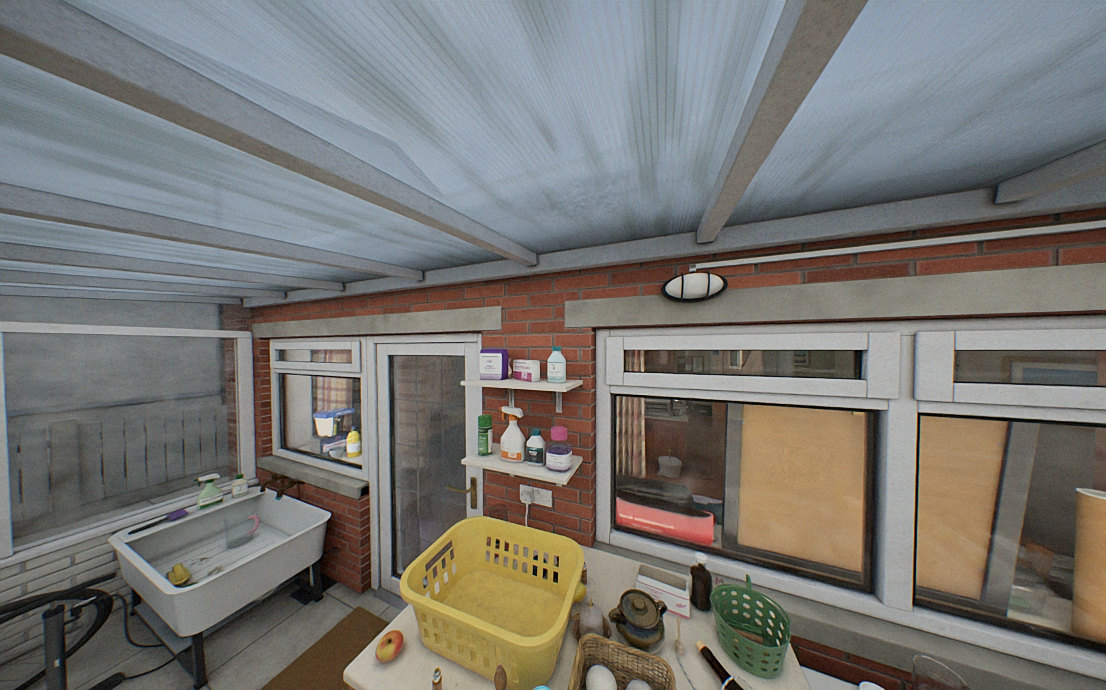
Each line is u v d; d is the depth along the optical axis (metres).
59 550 1.324
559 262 0.995
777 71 0.253
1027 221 0.612
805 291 0.763
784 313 0.783
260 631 1.351
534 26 0.250
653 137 0.408
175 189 0.501
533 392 1.101
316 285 1.352
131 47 0.242
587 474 1.021
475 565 0.914
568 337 1.037
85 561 1.386
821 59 0.243
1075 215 0.587
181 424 2.718
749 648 0.663
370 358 1.554
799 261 0.768
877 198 0.657
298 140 0.352
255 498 1.859
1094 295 0.579
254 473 1.975
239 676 1.166
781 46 0.240
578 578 0.696
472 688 0.598
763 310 0.801
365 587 1.569
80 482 2.246
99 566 1.420
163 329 1.611
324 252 0.882
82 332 1.386
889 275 0.699
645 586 0.799
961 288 0.651
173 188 0.497
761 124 0.322
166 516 1.525
